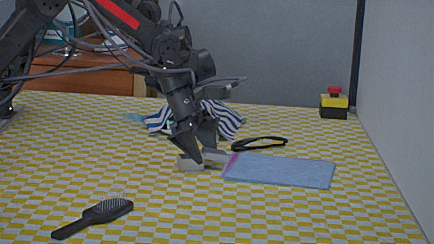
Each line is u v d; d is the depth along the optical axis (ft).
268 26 14.212
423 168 5.406
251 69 14.351
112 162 6.370
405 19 6.292
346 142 7.354
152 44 6.176
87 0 5.911
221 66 14.352
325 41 14.238
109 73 8.969
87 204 5.436
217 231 5.104
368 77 7.861
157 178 6.051
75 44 7.278
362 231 5.246
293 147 7.091
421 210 5.388
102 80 8.984
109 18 6.049
